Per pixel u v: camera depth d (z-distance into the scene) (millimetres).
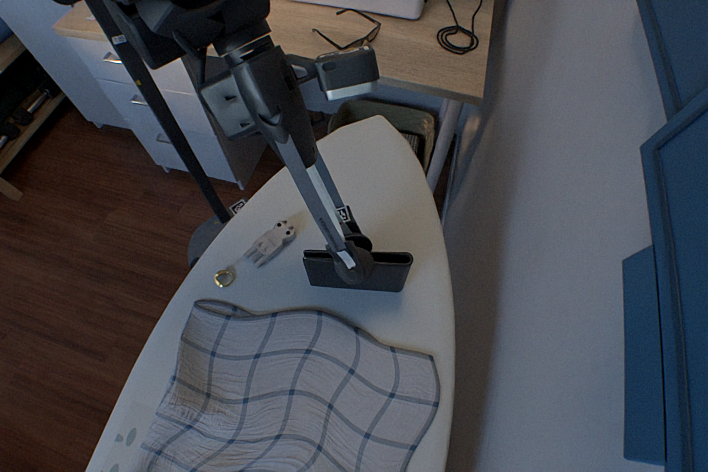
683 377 127
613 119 300
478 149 1037
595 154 322
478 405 470
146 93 776
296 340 426
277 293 455
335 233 330
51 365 1232
